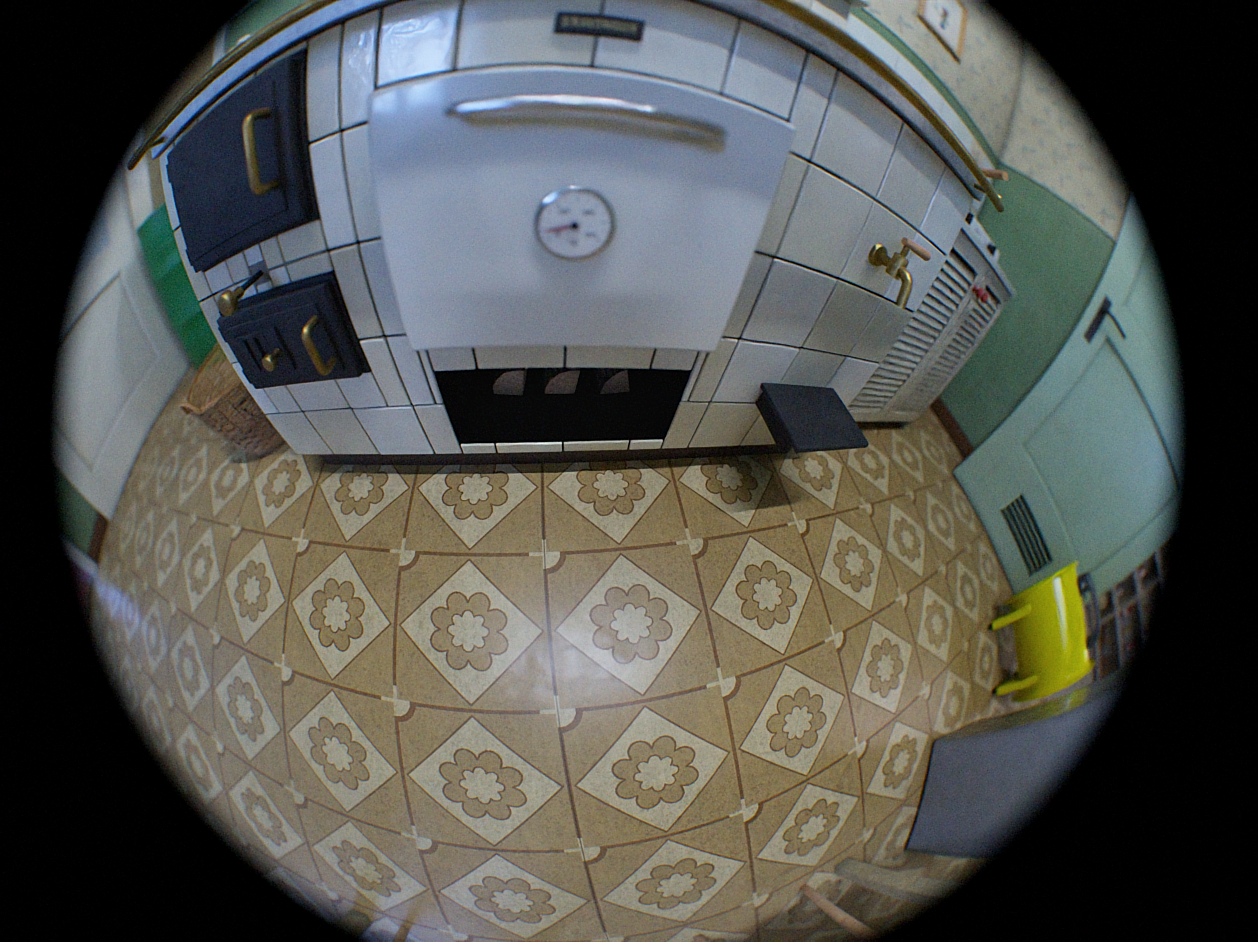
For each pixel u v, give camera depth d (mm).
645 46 147
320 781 162
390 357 383
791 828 232
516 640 474
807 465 828
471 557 555
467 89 144
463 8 82
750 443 696
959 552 680
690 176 241
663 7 109
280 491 518
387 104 128
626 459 747
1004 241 560
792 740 377
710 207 269
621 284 333
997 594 557
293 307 255
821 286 385
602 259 306
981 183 149
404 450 546
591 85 163
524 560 572
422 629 447
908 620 537
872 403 833
